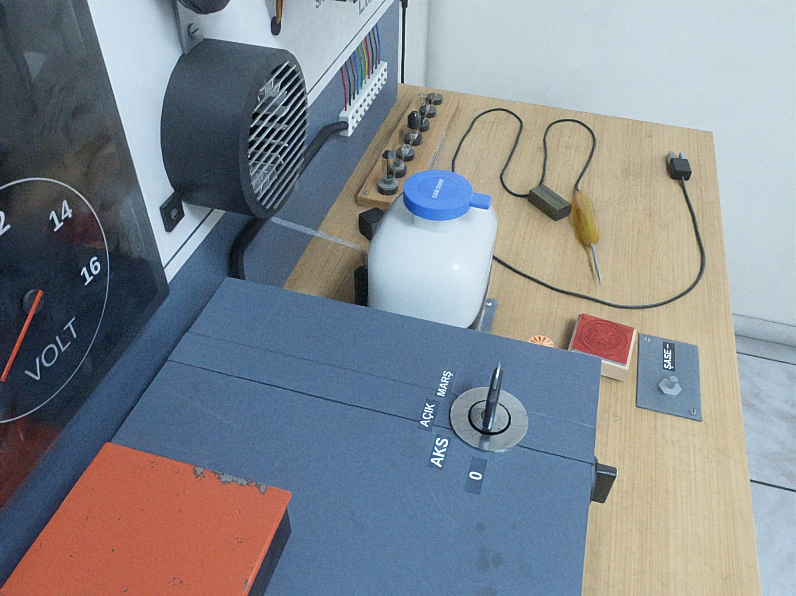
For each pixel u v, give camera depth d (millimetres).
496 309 746
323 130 758
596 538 555
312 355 491
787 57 1363
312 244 818
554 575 378
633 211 887
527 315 741
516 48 1498
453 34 1515
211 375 475
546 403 466
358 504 406
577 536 396
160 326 521
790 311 1758
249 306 525
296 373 478
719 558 546
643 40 1415
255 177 505
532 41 1478
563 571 380
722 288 782
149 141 452
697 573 536
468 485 417
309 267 788
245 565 335
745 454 619
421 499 410
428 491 414
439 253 573
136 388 506
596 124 1050
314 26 685
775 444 1593
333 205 877
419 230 588
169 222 488
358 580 373
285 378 475
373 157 963
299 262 794
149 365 517
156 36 436
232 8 521
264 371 479
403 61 1266
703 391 671
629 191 920
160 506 356
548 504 410
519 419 451
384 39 947
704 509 577
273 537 360
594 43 1446
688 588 527
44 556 335
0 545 397
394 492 413
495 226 625
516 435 442
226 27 518
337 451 433
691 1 1343
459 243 581
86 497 359
